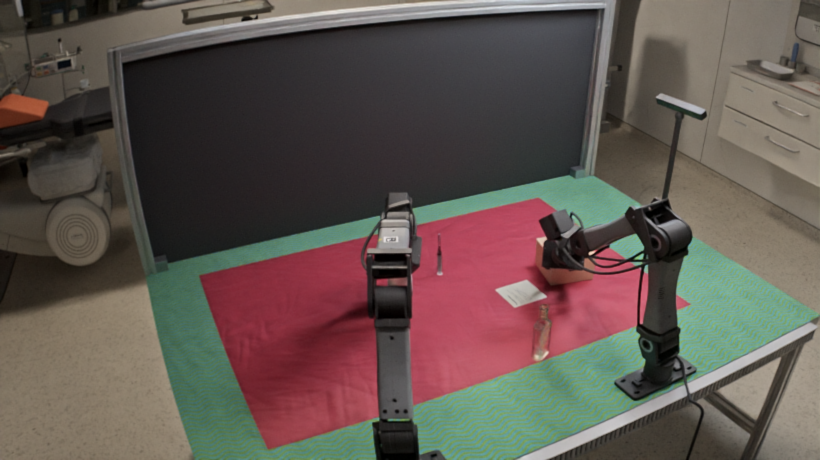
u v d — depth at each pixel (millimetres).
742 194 4124
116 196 3298
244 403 1266
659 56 4494
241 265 1726
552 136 2341
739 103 3454
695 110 1954
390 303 1171
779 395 1936
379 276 1190
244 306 1567
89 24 3704
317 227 1947
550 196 2305
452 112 2056
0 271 2427
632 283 1869
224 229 1754
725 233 3659
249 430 1200
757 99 3347
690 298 1829
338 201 1953
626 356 1581
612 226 1445
